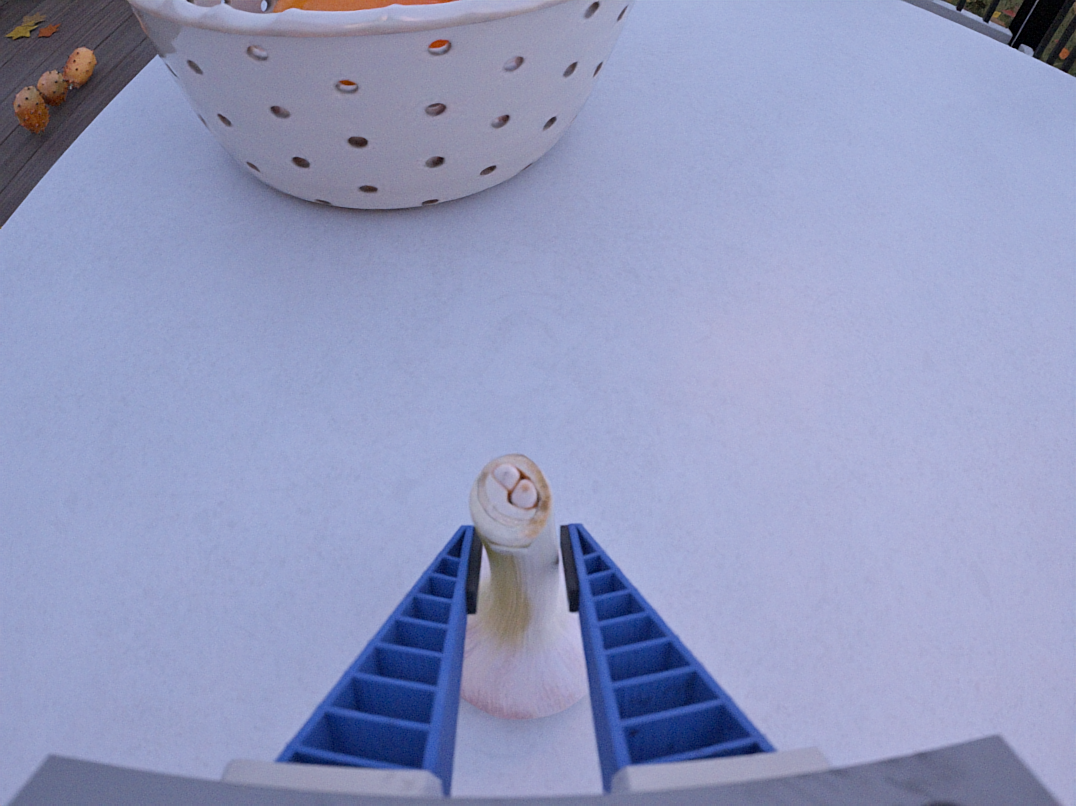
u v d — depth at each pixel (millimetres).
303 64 217
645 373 293
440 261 312
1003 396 306
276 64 217
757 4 460
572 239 325
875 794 55
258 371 277
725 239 335
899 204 364
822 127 391
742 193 353
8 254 296
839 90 414
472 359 289
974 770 56
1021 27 1915
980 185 386
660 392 289
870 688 234
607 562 146
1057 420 303
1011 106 443
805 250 337
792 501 270
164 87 364
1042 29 1887
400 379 281
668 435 279
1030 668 240
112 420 259
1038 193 392
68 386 265
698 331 306
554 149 355
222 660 221
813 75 419
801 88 409
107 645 217
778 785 58
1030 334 328
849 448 284
